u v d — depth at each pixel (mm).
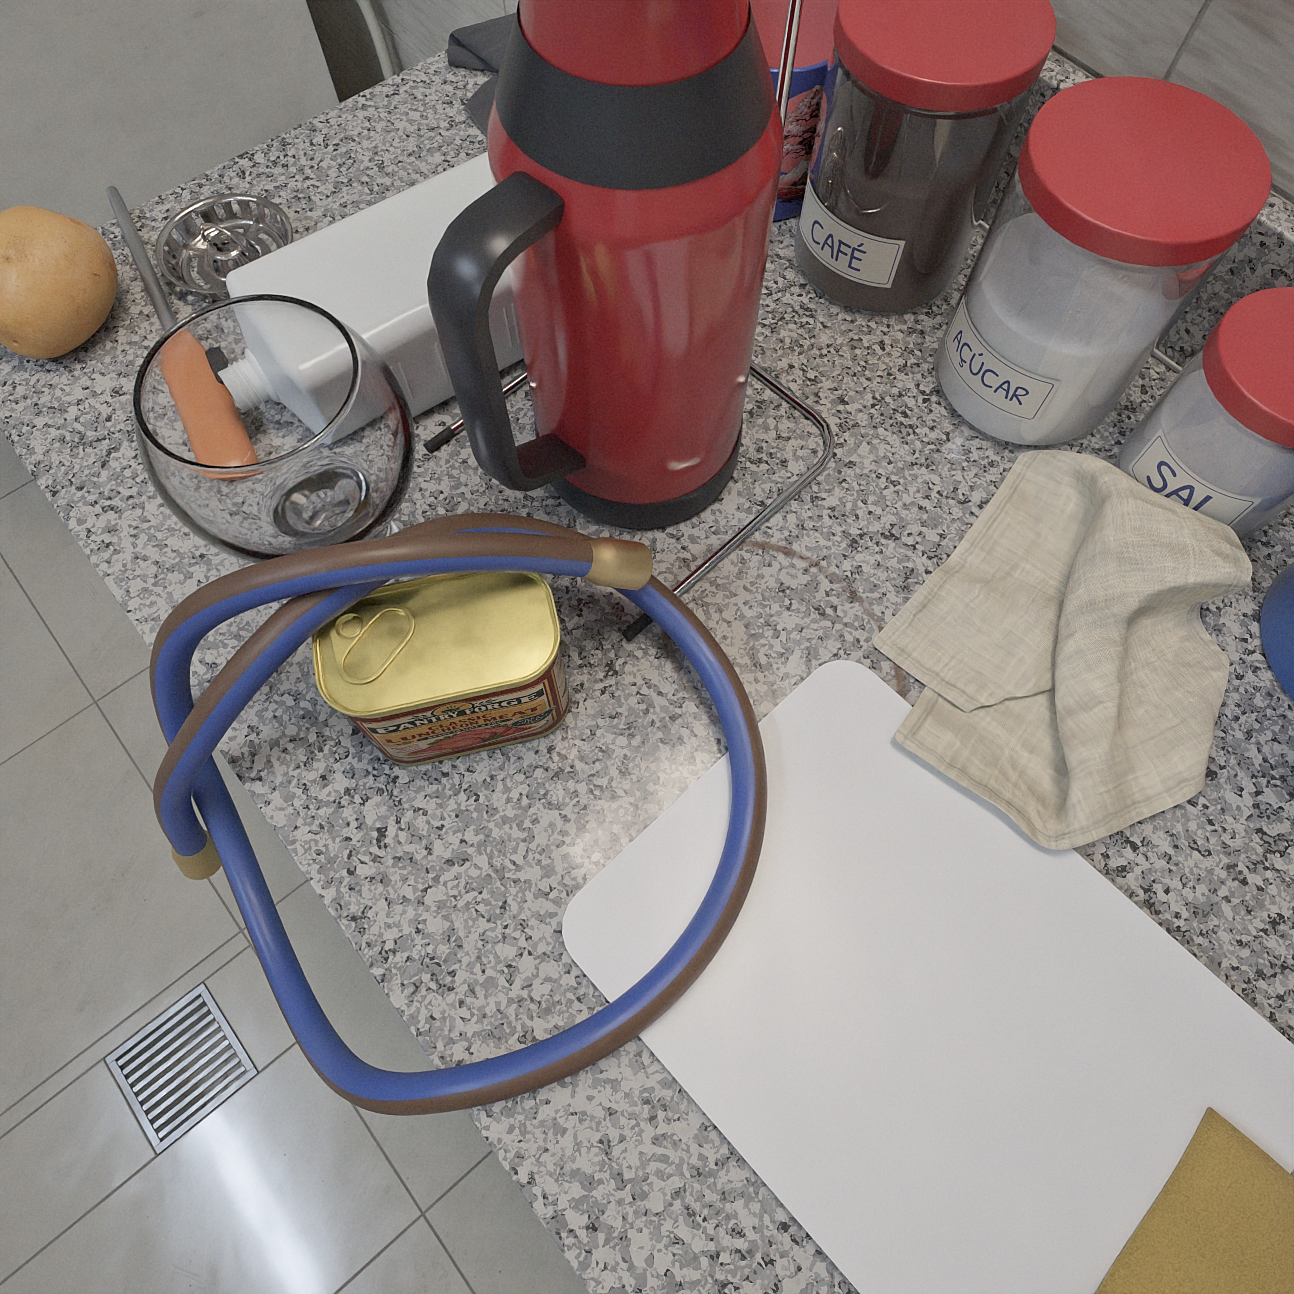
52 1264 1112
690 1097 383
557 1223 364
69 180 1001
